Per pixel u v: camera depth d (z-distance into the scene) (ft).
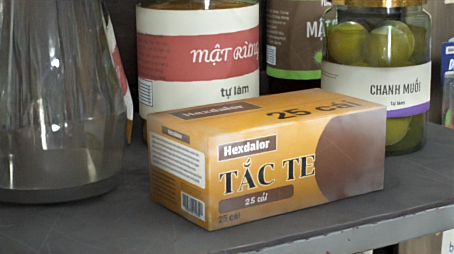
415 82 2.130
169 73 2.112
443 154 2.186
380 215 1.771
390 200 1.853
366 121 1.846
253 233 1.667
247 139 1.675
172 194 1.762
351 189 1.863
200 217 1.686
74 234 1.649
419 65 2.126
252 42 2.175
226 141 1.647
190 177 1.694
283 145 1.730
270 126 1.703
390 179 1.990
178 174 1.729
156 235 1.651
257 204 1.723
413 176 2.013
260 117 1.767
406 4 2.076
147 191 1.898
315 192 1.805
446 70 3.018
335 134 1.803
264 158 1.709
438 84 3.183
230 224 1.694
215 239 1.635
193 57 2.093
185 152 1.694
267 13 2.549
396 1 2.064
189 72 2.103
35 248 1.578
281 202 1.758
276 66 2.545
